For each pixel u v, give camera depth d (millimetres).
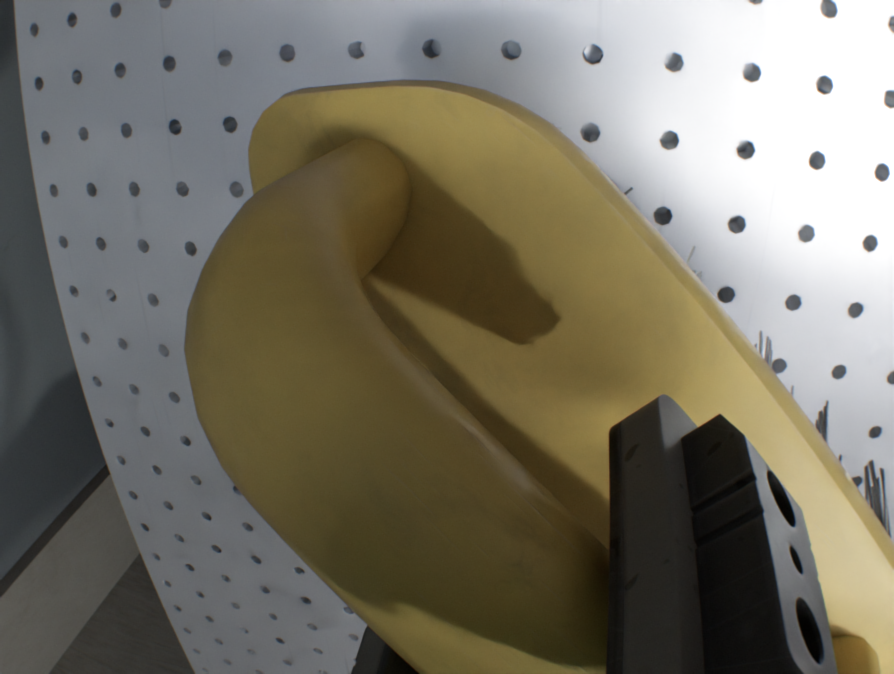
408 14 201
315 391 62
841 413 221
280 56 217
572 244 95
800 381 220
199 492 328
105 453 338
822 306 206
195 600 381
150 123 241
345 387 62
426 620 62
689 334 91
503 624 59
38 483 800
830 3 166
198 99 232
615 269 93
